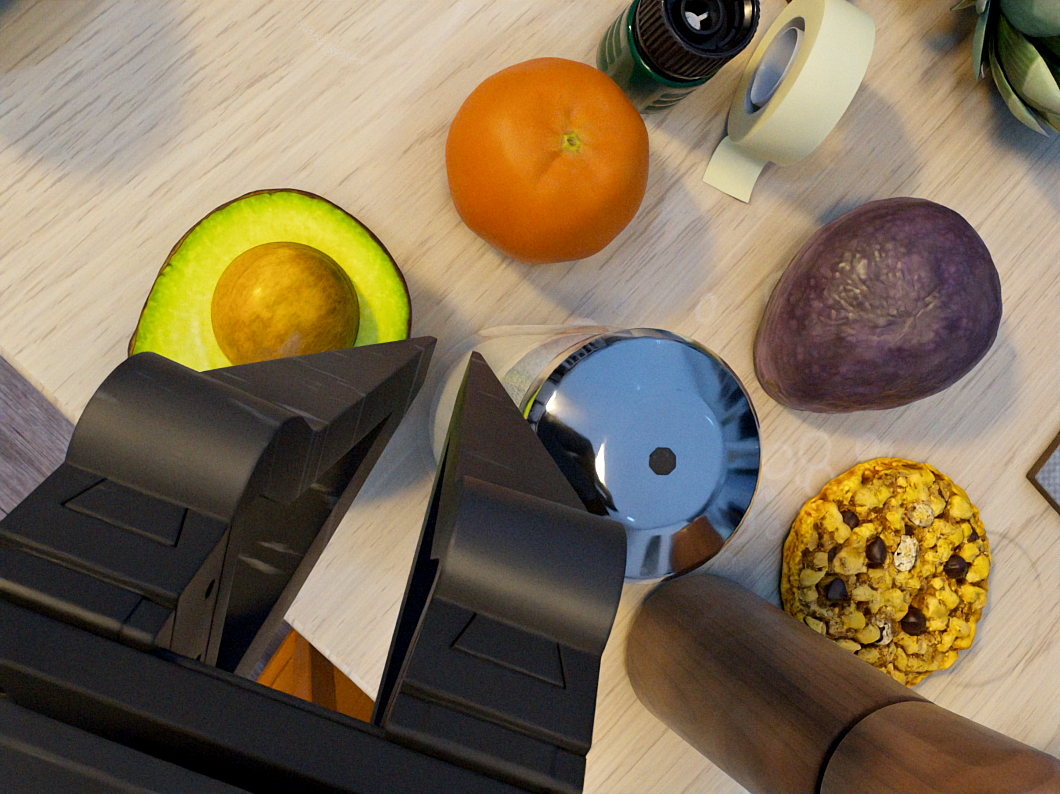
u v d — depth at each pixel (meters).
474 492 0.101
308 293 0.250
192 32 0.291
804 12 0.296
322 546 0.145
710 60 0.271
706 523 0.191
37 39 0.281
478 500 0.100
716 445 0.189
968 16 0.352
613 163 0.268
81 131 0.284
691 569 0.196
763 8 0.333
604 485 0.184
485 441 0.131
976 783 0.175
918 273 0.291
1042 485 0.358
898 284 0.292
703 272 0.331
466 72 0.310
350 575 0.306
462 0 0.309
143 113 0.288
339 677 0.890
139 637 0.084
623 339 0.190
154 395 0.099
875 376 0.303
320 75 0.300
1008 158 0.358
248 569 0.133
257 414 0.100
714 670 0.267
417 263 0.308
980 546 0.348
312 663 0.724
